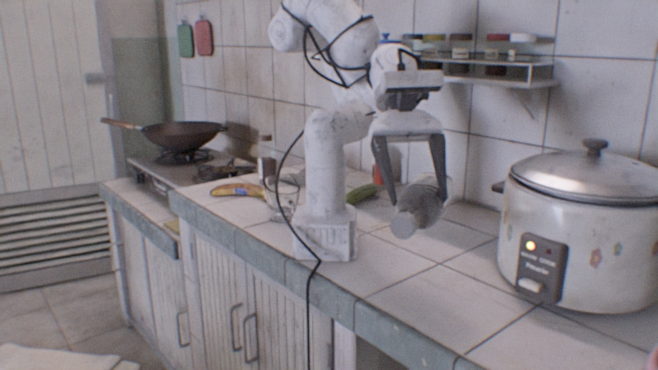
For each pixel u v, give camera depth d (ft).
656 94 2.966
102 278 8.536
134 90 8.871
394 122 2.473
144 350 6.566
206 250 4.245
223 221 3.767
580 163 2.507
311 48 3.180
